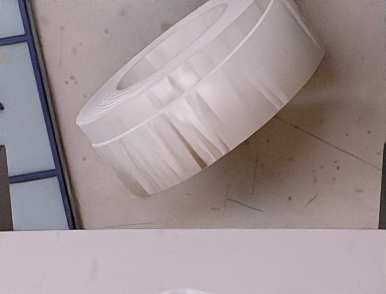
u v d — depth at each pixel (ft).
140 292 0.466
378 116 1.080
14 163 1.092
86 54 1.065
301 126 1.085
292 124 1.084
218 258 0.492
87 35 1.060
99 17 1.054
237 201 1.111
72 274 0.482
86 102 1.081
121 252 0.499
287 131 1.087
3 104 1.073
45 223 1.111
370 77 1.068
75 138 1.093
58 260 0.494
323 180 1.102
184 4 1.048
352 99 1.075
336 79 1.069
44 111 1.067
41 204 1.105
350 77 1.068
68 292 0.467
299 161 1.096
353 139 1.088
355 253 0.497
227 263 0.488
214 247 0.502
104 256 0.496
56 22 1.056
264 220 1.117
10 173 1.095
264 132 1.087
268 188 1.106
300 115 1.081
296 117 1.082
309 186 1.104
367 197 1.107
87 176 1.105
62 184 1.090
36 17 1.055
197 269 0.483
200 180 1.104
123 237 0.513
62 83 1.075
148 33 1.058
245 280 0.474
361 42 1.057
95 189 1.109
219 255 0.495
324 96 1.075
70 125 1.089
